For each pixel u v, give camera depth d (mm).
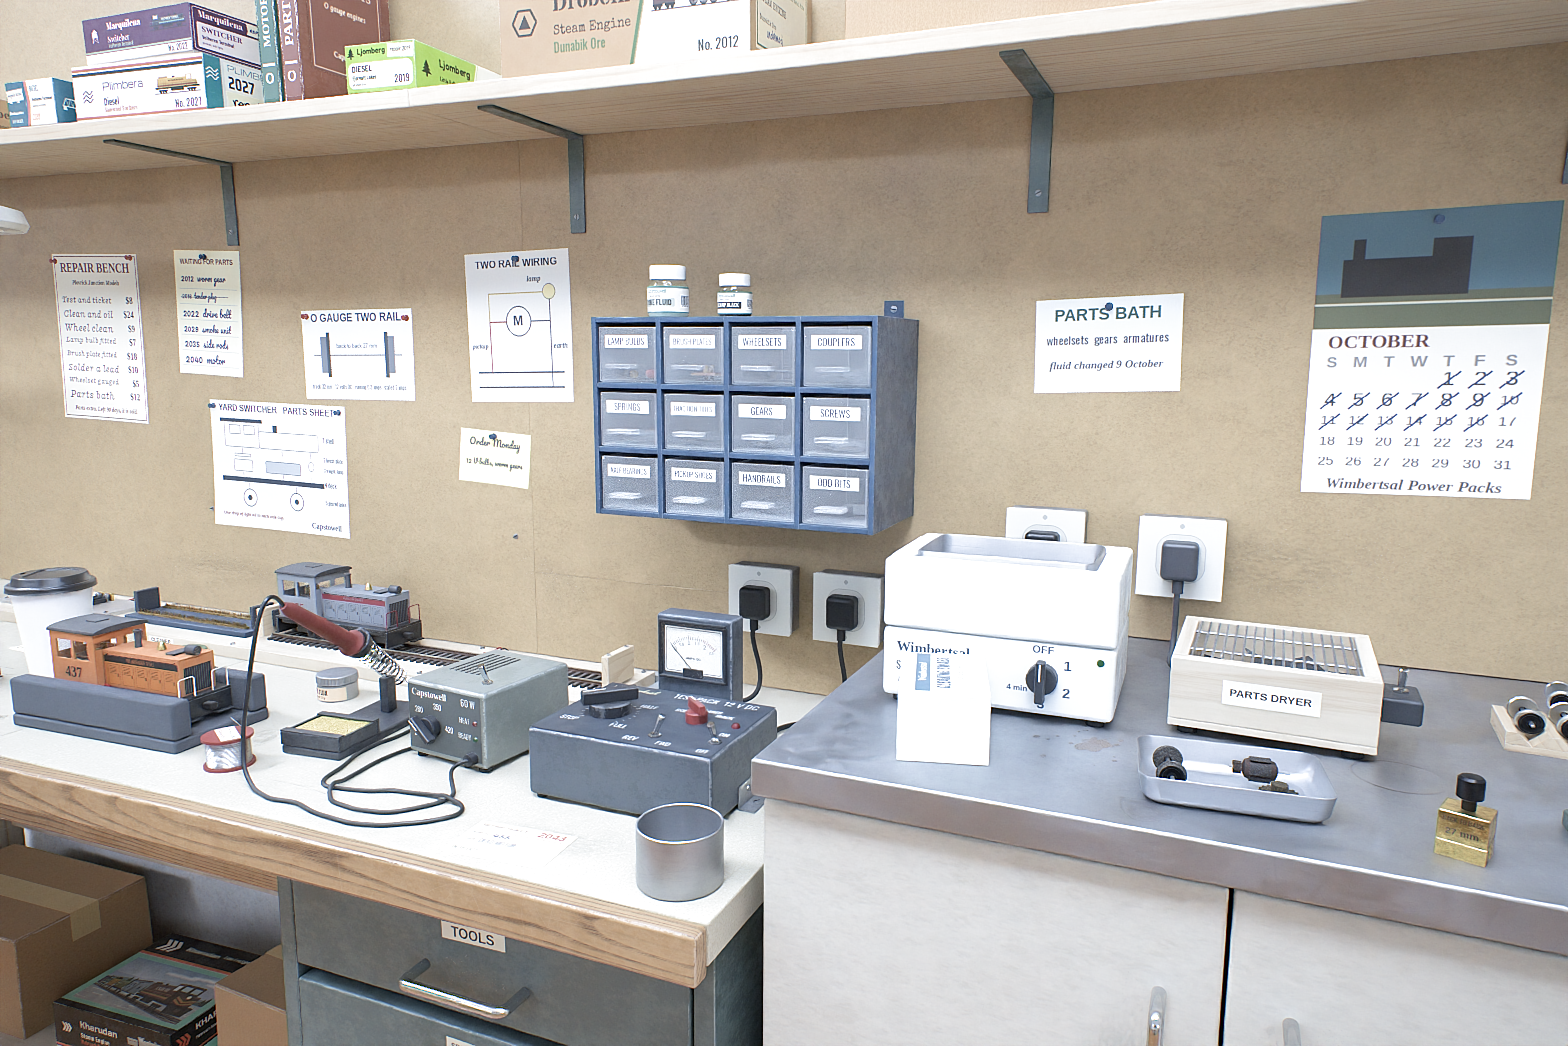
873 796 760
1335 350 1025
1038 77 1014
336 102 1220
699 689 1091
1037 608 866
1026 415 1154
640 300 1324
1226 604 1102
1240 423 1070
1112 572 860
